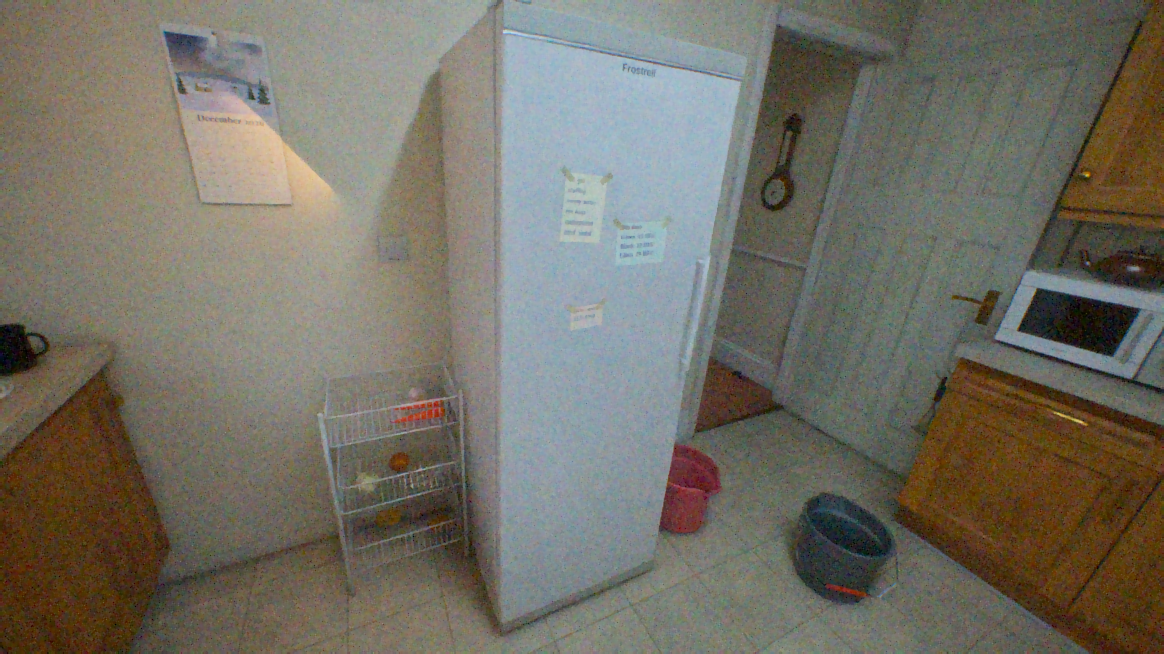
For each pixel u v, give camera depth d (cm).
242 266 124.6
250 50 108.7
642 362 119.6
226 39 106.0
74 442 104.2
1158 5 128.6
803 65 261.7
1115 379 137.4
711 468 187.6
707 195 108.7
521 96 80.5
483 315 109.7
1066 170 161.2
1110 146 139.7
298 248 129.2
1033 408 145.0
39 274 106.5
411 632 137.0
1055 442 140.7
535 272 94.9
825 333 252.2
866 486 216.9
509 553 123.3
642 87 90.5
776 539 181.6
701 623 145.7
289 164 121.0
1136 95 134.0
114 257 111.6
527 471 115.0
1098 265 144.8
